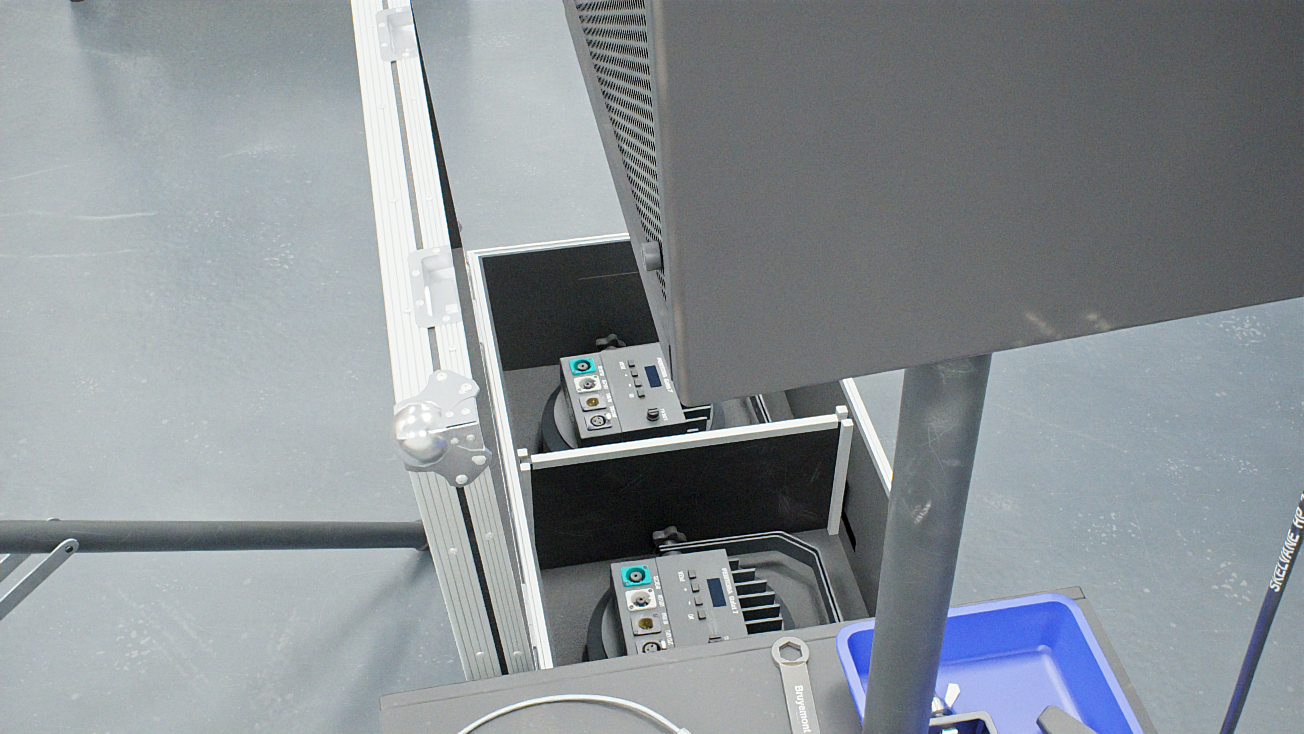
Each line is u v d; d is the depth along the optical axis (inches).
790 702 44.64
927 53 15.01
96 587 78.62
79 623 76.94
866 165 15.81
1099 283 17.63
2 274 96.87
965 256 16.95
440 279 50.61
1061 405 89.21
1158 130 16.24
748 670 45.69
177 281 96.57
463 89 113.13
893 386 90.23
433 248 50.87
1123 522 82.62
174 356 91.46
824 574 69.94
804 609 70.89
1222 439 87.32
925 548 27.45
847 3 14.46
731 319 16.92
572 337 81.83
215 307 94.78
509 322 80.23
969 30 14.93
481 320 73.42
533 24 120.05
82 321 93.68
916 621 28.92
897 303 17.24
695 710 44.64
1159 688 74.77
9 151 106.63
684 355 17.18
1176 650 76.45
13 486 83.68
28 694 73.83
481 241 99.91
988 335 17.87
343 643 76.18
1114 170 16.51
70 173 104.84
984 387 25.08
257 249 99.02
